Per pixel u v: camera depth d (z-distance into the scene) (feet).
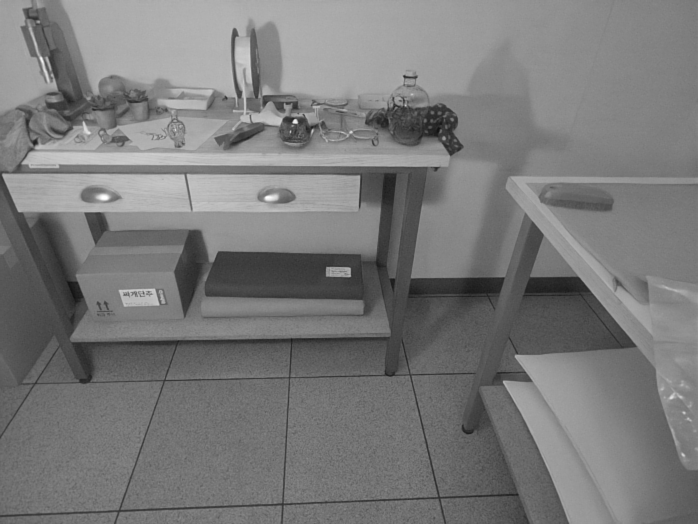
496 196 5.638
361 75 4.705
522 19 4.481
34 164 3.516
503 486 4.147
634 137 5.280
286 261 5.112
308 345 5.574
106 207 3.754
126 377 5.071
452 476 4.213
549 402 3.315
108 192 3.635
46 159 3.340
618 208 2.804
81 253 5.784
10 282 4.780
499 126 5.111
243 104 4.440
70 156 3.337
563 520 3.160
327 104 4.548
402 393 5.001
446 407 4.862
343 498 4.012
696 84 4.957
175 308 4.776
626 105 5.051
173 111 3.294
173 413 4.695
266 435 4.514
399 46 4.562
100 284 4.509
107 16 4.265
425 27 4.474
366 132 3.900
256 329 4.766
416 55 4.621
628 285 2.107
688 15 4.545
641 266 2.247
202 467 4.213
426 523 3.856
